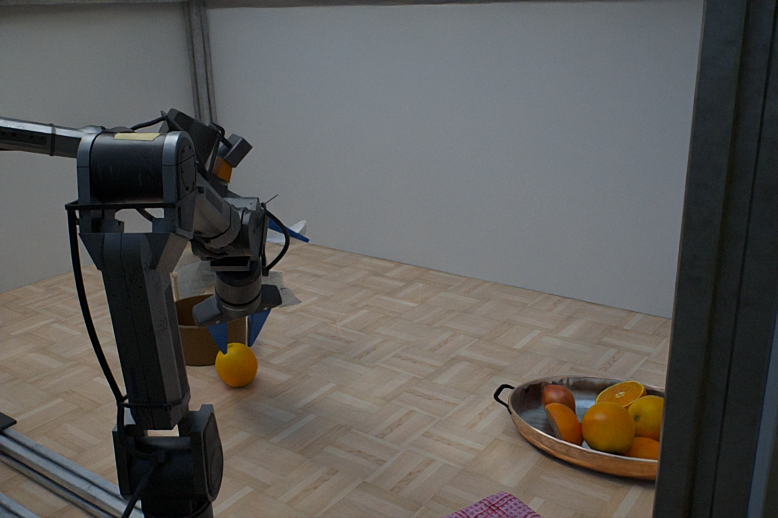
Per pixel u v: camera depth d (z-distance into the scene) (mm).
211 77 1964
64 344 1397
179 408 690
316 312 1509
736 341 318
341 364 1292
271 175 1944
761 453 324
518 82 1481
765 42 289
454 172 1623
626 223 1433
